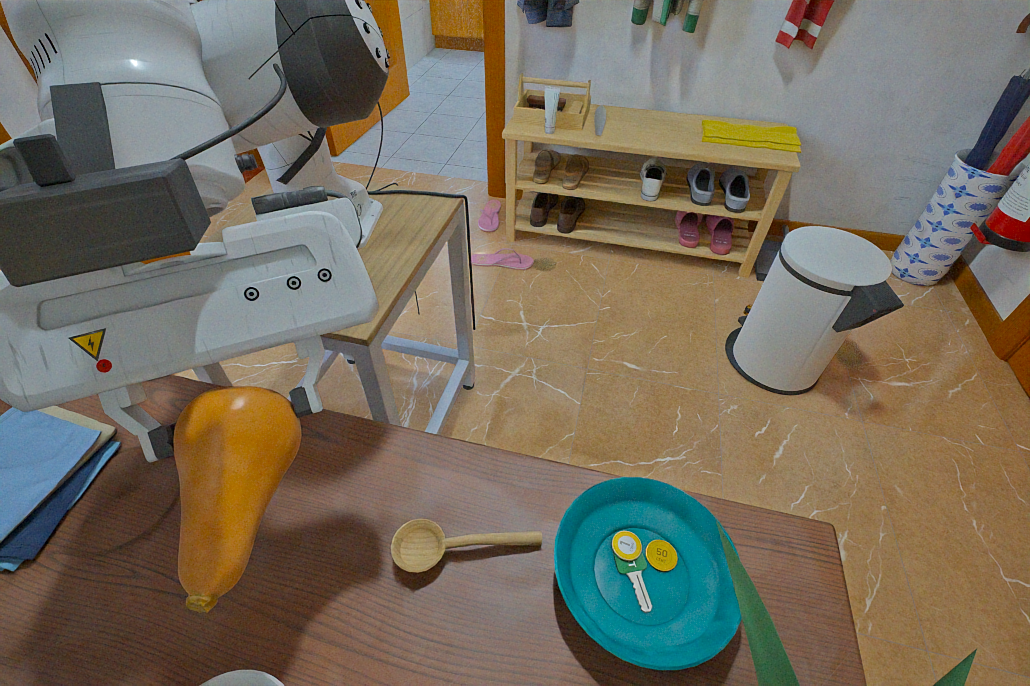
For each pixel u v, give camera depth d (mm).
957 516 1266
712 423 1461
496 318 1770
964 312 1806
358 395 1526
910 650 1057
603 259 2017
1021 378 1564
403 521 420
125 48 260
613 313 1792
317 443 472
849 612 373
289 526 416
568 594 354
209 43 325
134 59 261
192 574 254
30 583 384
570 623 366
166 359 285
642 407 1500
